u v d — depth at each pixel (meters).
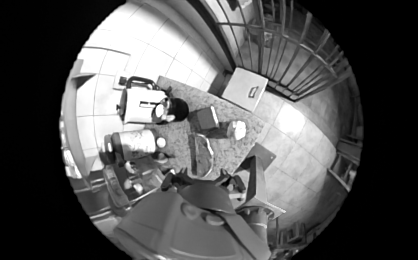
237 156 0.294
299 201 0.693
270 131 0.945
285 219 0.747
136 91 0.250
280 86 0.842
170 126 0.412
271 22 0.189
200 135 0.326
